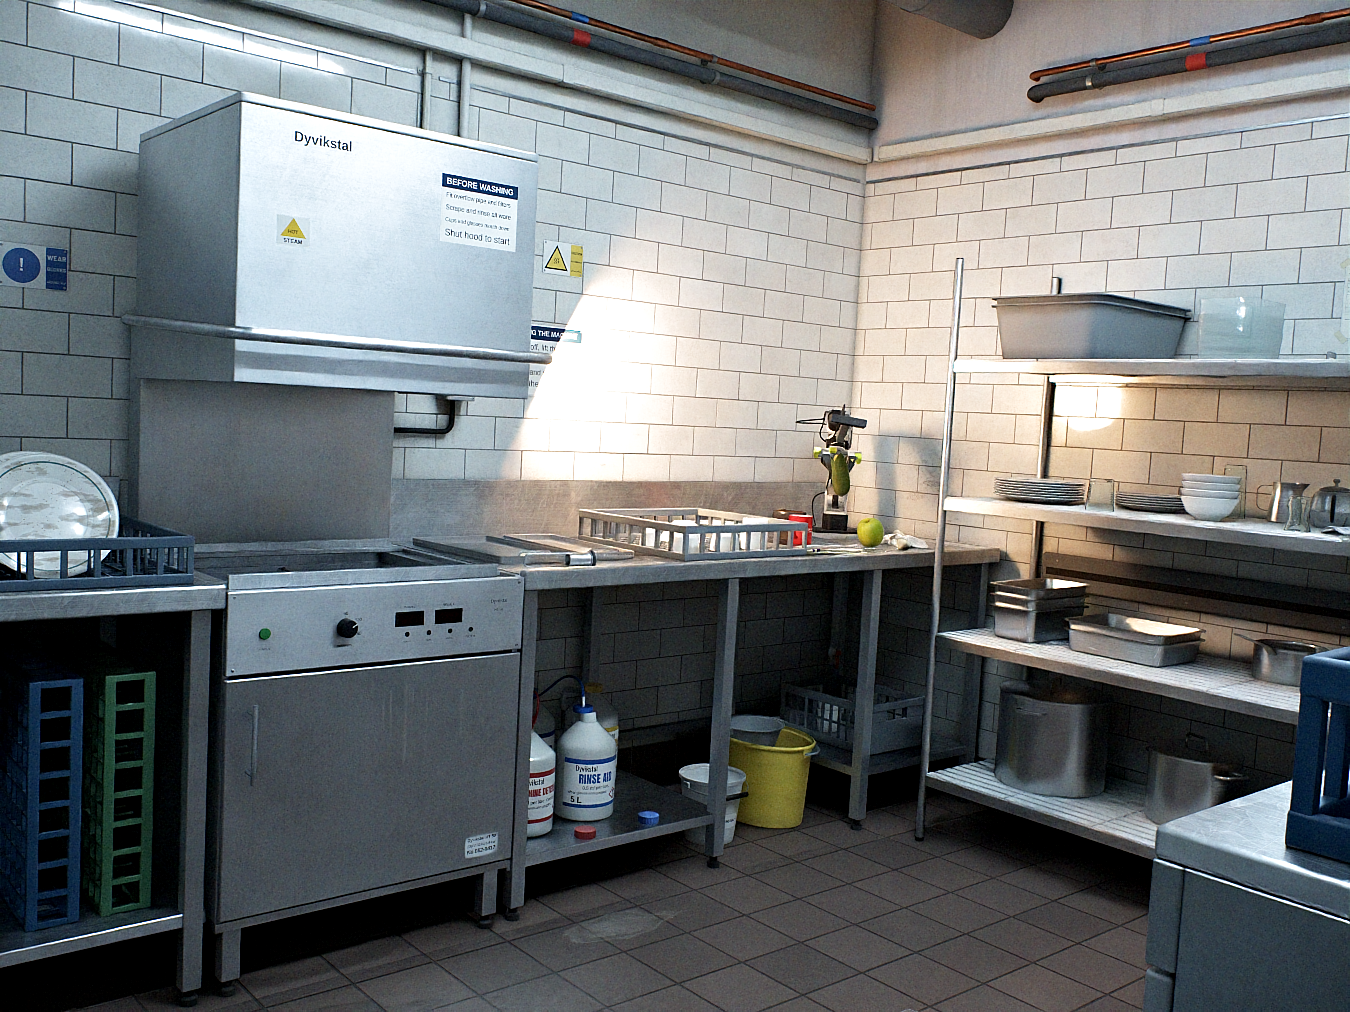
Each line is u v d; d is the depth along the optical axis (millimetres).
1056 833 4025
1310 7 3479
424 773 2864
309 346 2604
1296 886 670
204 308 2627
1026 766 3699
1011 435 4233
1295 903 672
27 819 2425
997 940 3151
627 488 4097
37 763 2427
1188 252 3751
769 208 4411
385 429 3436
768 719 4165
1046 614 3743
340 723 2716
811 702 4452
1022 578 4204
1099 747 3690
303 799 2677
